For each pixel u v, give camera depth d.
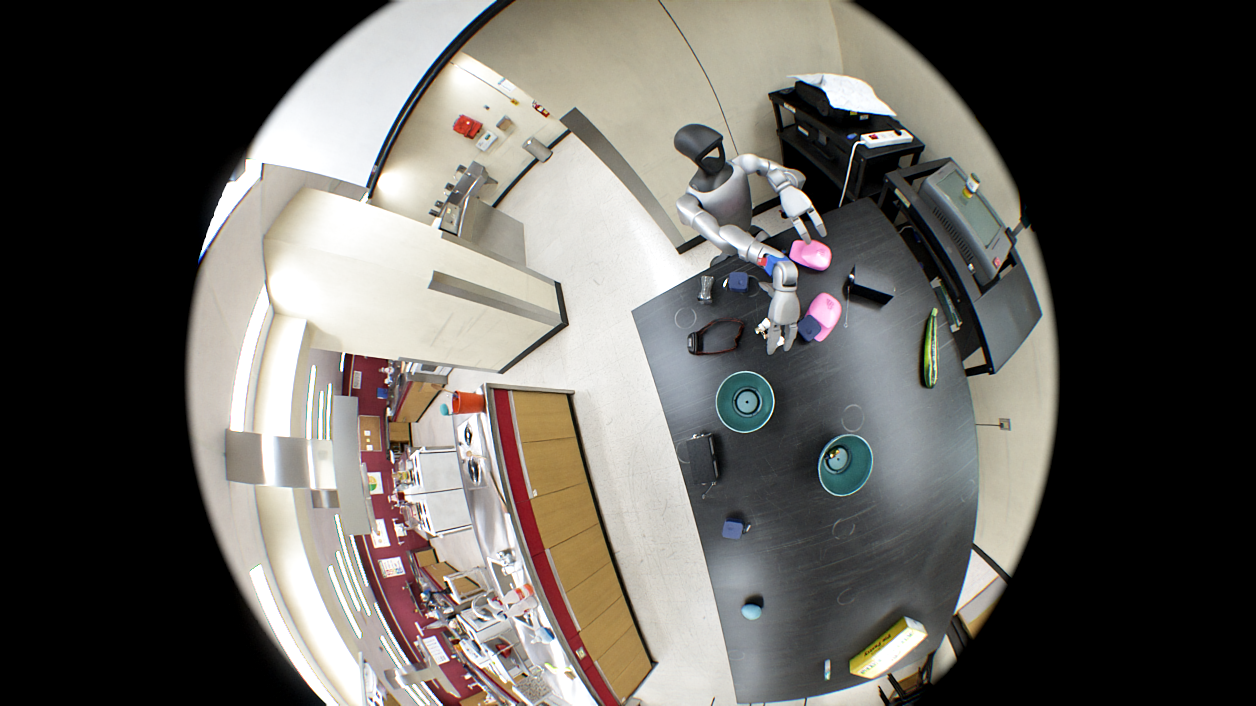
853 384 0.522
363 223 0.825
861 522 0.437
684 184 1.193
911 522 0.318
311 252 0.517
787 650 0.420
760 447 0.665
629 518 1.863
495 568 1.452
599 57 0.424
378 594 3.042
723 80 0.536
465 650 1.803
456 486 3.063
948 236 0.209
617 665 1.177
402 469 3.867
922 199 0.253
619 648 1.308
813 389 0.594
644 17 0.239
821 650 0.337
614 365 2.084
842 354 0.548
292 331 0.679
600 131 0.794
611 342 2.123
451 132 2.237
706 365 0.786
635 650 1.396
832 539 0.481
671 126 0.811
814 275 0.600
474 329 1.974
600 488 2.045
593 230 2.407
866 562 0.383
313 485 0.487
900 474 0.388
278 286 0.427
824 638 0.357
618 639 1.363
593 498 2.032
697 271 1.753
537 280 2.260
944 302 0.448
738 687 0.444
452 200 3.545
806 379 0.608
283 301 0.530
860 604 0.333
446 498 2.841
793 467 0.600
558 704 1.864
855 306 0.523
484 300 1.686
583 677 0.916
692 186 0.599
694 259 1.772
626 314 2.067
